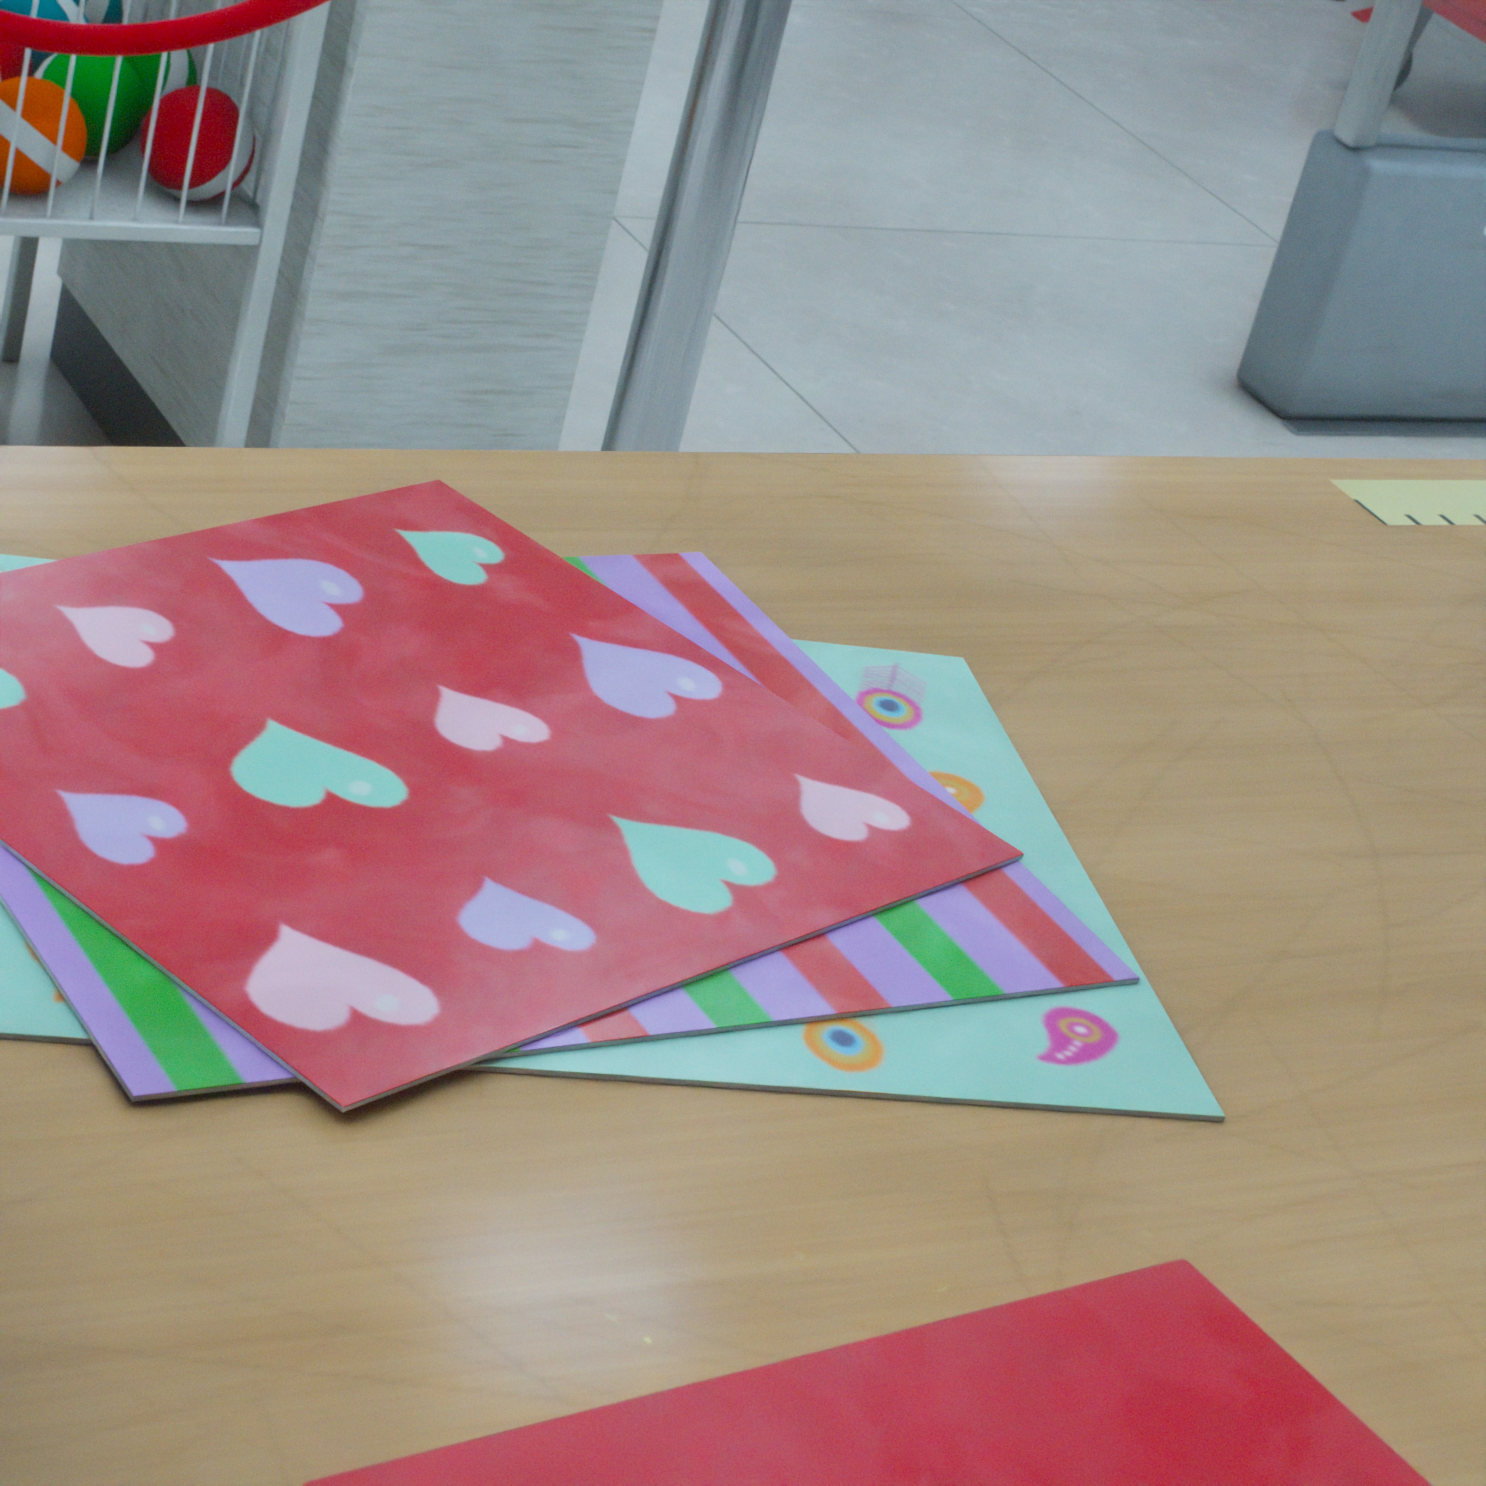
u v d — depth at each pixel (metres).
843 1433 0.416
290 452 0.729
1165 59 4.466
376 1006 0.556
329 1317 0.494
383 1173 0.526
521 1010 0.565
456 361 2.587
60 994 0.544
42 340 2.979
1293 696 0.740
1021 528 0.782
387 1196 0.521
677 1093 0.562
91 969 0.549
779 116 3.925
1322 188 3.417
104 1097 0.526
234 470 0.716
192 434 2.692
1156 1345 0.445
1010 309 3.575
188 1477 0.460
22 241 2.882
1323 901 0.666
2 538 0.668
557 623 0.683
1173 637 0.751
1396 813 0.705
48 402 2.880
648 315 2.387
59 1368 0.472
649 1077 0.562
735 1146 0.553
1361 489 0.847
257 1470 0.464
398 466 0.735
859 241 3.643
